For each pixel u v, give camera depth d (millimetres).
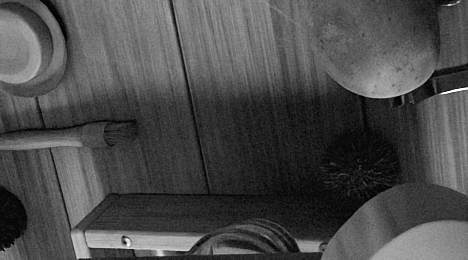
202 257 163
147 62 615
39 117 668
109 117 645
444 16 530
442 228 102
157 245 599
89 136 636
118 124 633
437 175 571
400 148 573
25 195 702
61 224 700
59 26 618
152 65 615
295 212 589
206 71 601
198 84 608
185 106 618
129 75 625
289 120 593
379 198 115
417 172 575
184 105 618
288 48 573
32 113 668
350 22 488
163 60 610
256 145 610
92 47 627
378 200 115
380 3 482
